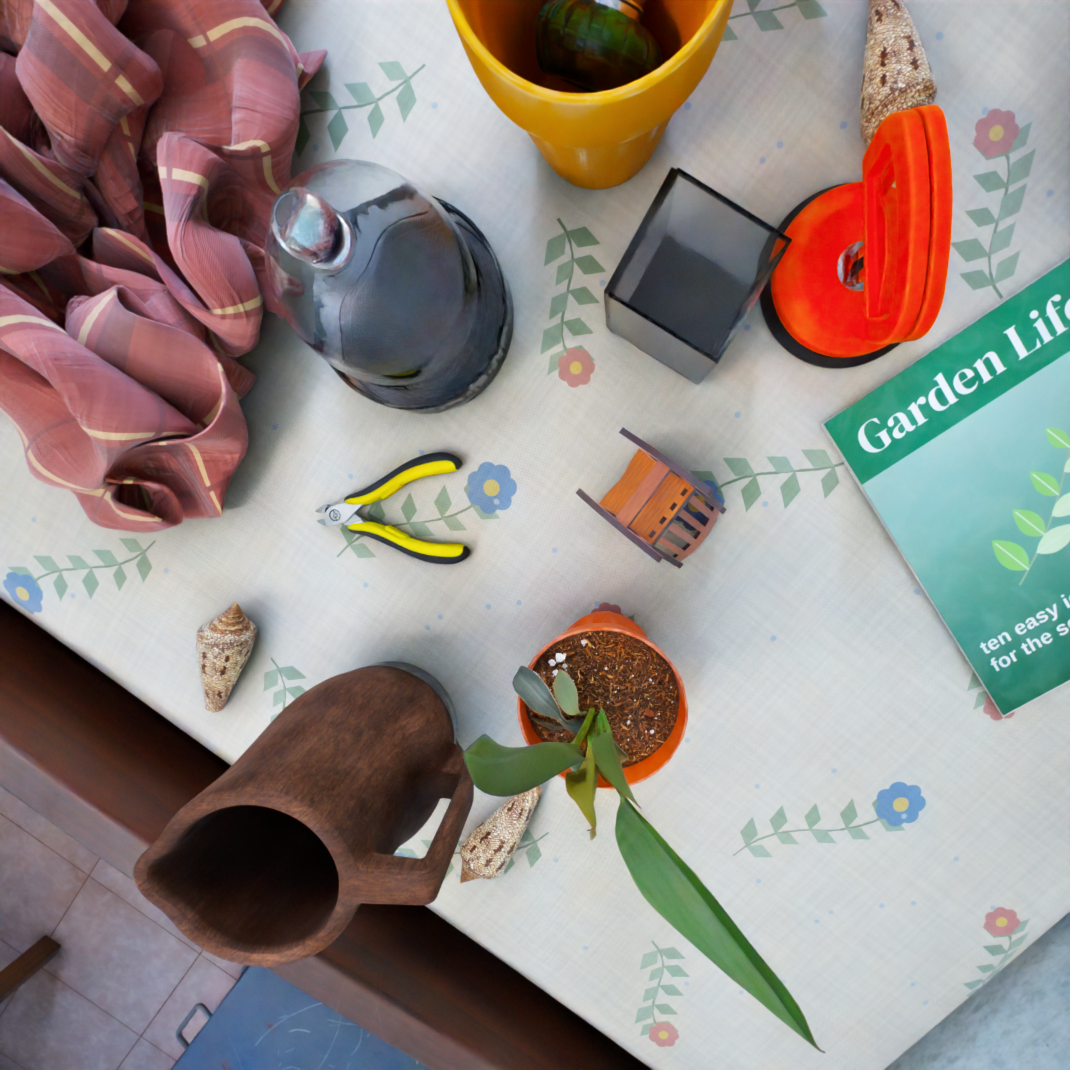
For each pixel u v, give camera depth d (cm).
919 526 37.0
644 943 45.3
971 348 34.8
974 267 34.5
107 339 32.0
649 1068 53.0
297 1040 76.1
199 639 39.8
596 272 36.5
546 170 35.6
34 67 28.6
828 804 41.7
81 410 31.6
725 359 36.7
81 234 34.2
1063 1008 45.1
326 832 25.9
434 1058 43.9
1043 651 37.8
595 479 38.9
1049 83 32.5
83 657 46.8
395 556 41.2
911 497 36.7
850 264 32.8
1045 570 36.8
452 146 35.8
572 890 45.0
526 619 41.2
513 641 41.7
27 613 46.1
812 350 35.0
